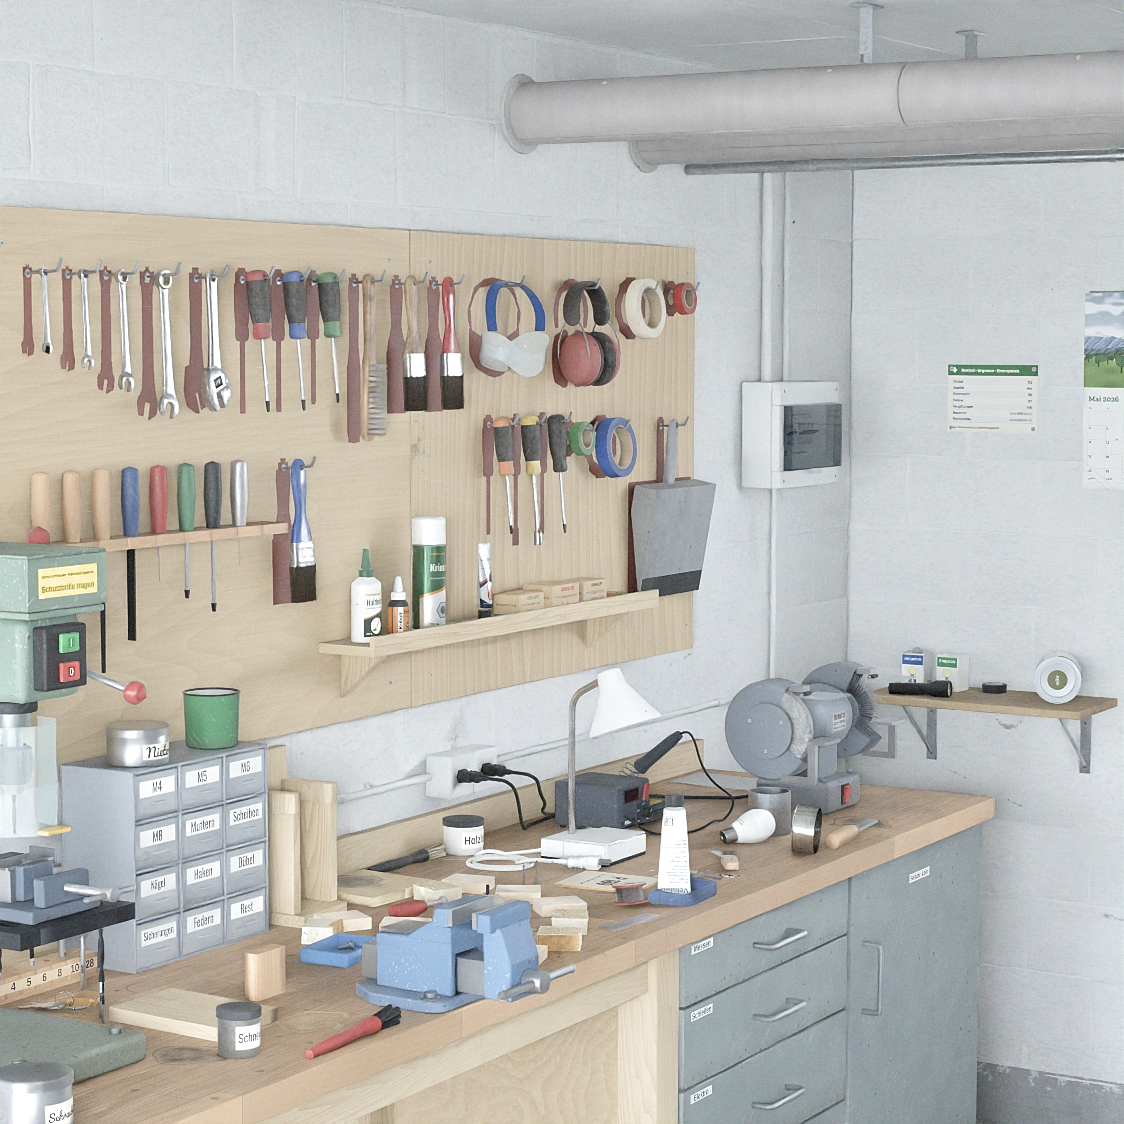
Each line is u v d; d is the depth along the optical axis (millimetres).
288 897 3879
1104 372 5584
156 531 3772
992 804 4977
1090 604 5647
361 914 3889
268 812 3884
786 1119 4324
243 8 3977
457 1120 4224
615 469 4860
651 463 5078
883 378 5860
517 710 4746
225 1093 3029
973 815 4897
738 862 4284
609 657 4974
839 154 4814
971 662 5800
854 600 5937
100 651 3728
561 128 4573
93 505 3663
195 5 3881
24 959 3613
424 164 4412
